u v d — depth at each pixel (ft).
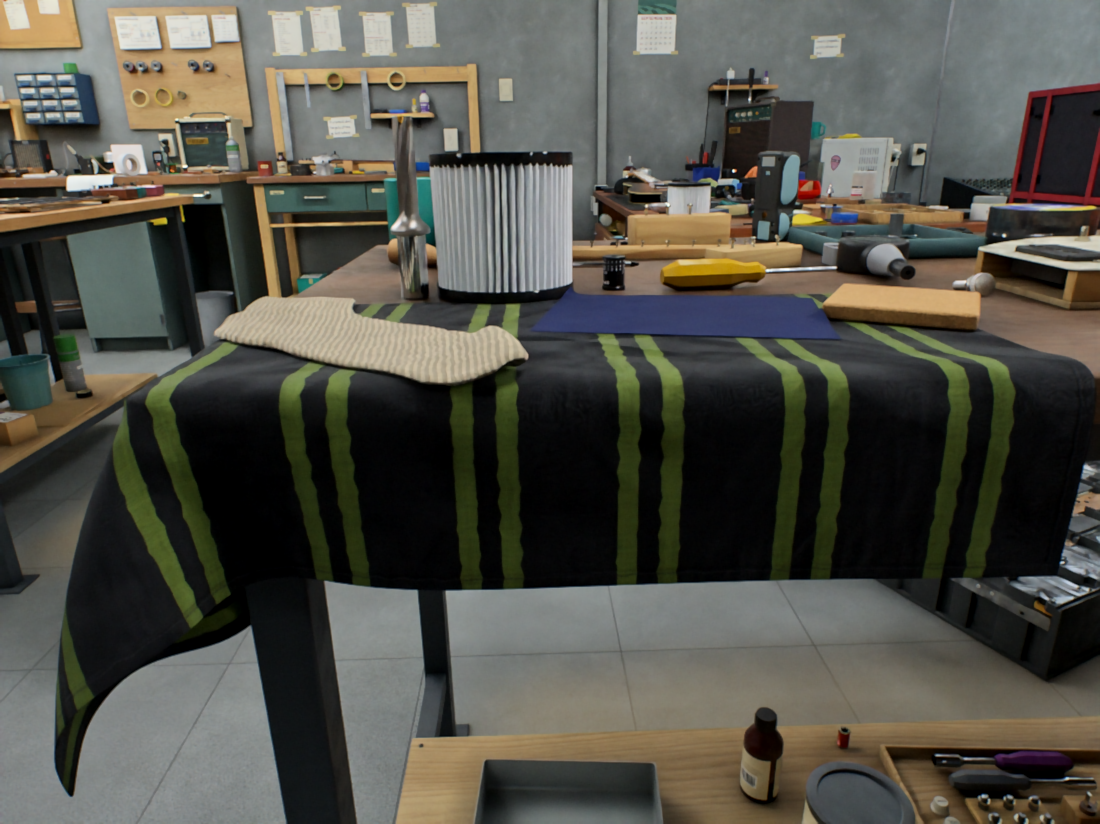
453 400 1.294
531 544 1.364
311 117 13.624
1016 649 4.752
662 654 4.915
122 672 1.202
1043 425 1.317
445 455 1.305
